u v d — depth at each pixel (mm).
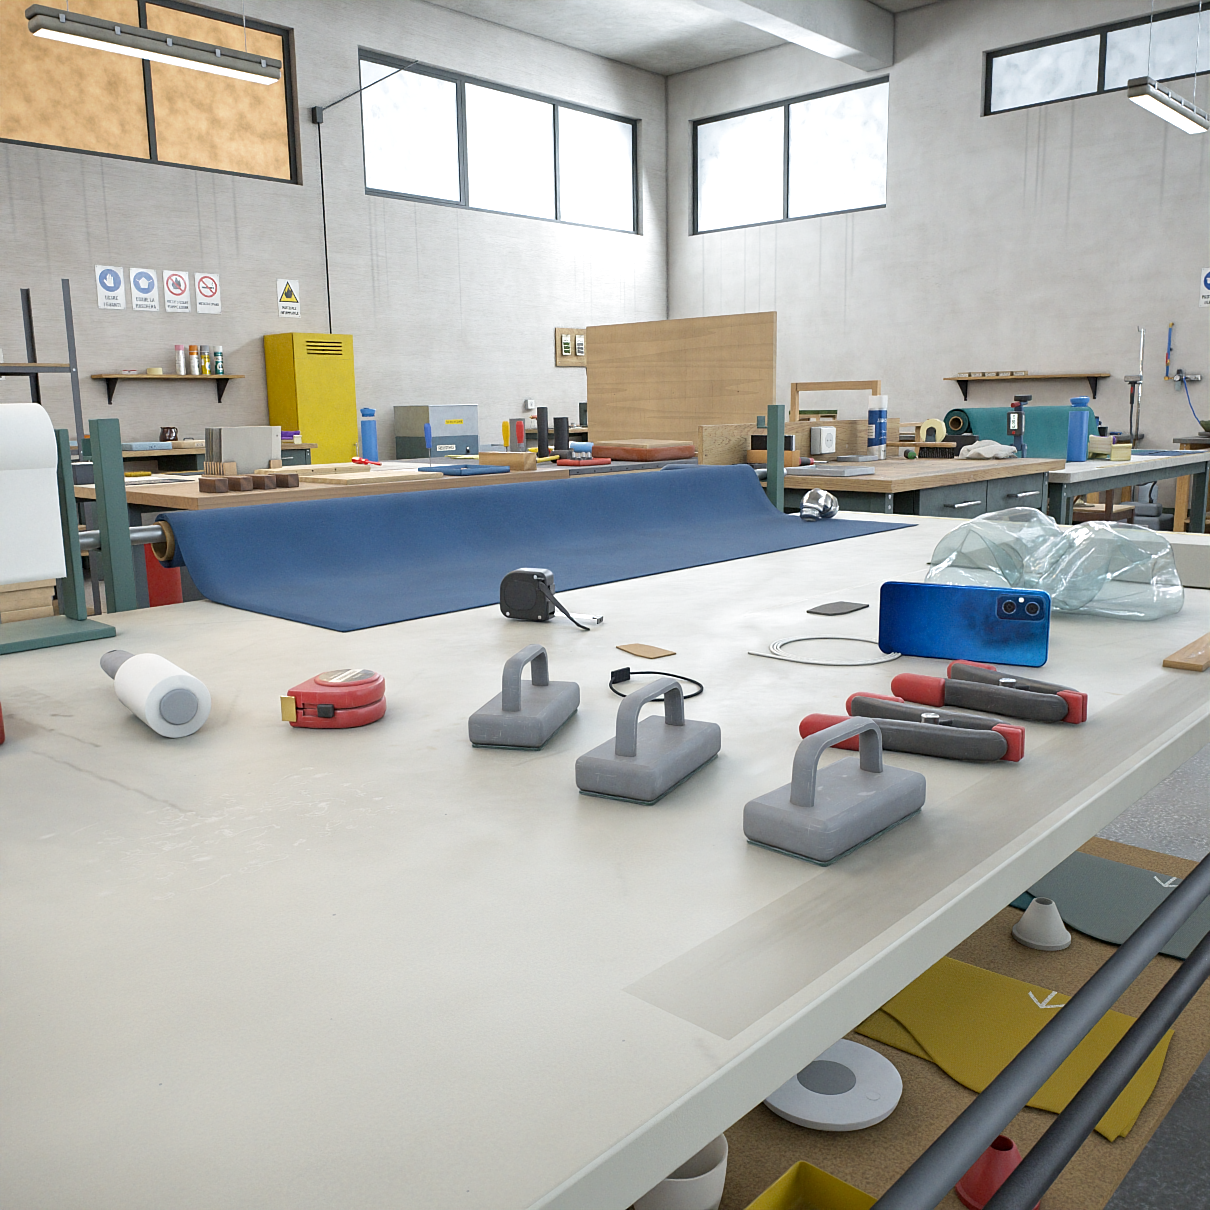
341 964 515
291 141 8865
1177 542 1949
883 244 10430
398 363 9776
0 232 7321
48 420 1244
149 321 8121
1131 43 8811
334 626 1306
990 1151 1189
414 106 9694
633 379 6138
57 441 1278
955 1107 1361
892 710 858
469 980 499
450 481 4032
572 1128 395
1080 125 9070
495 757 817
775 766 786
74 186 7628
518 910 568
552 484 2081
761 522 2346
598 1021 464
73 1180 371
